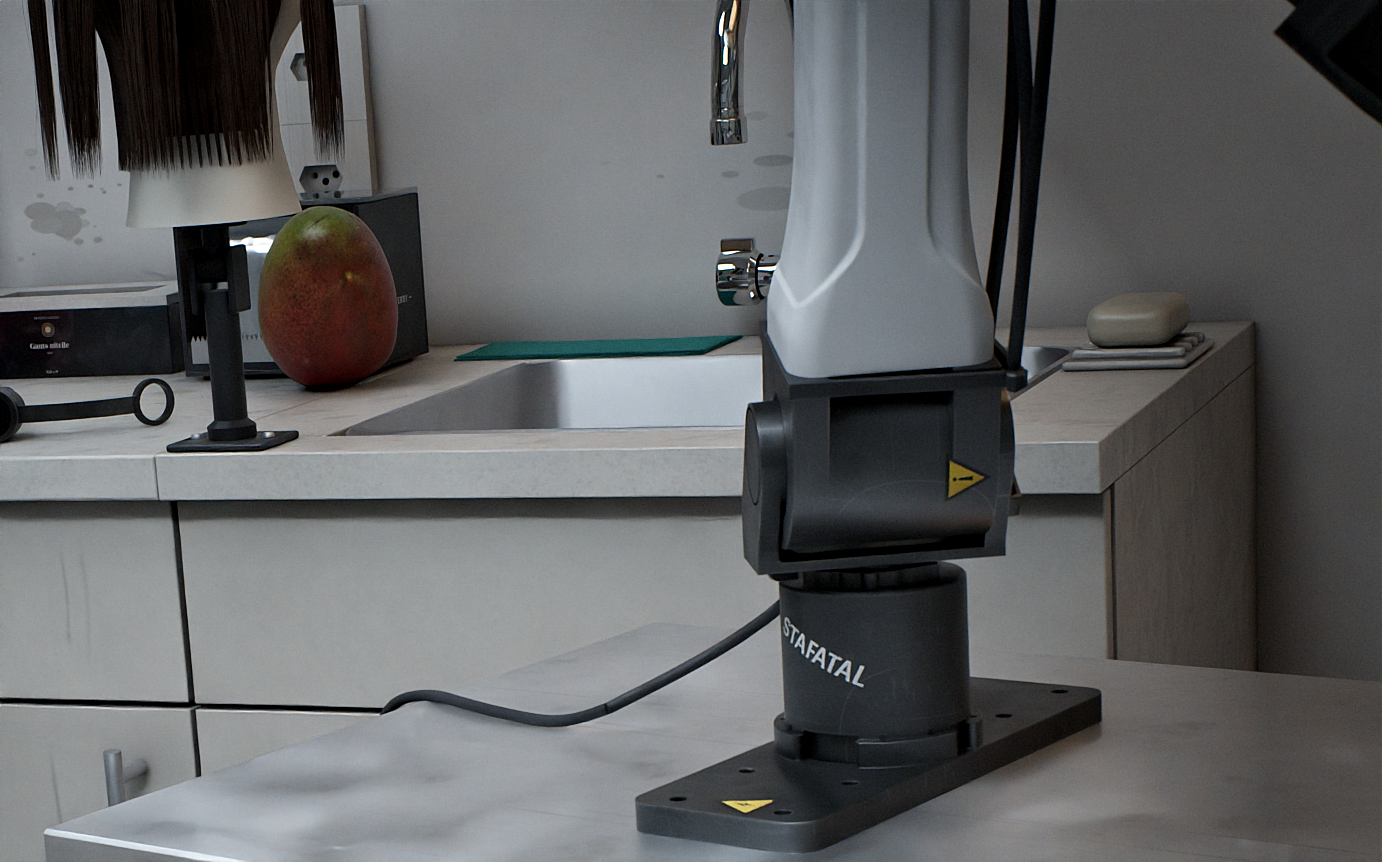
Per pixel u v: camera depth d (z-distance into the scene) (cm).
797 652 103.3
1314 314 218.2
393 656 196.8
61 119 257.3
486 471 188.7
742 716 115.0
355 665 198.1
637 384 227.5
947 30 92.4
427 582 194.4
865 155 93.8
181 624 203.0
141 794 207.5
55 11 185.4
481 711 118.2
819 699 102.8
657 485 184.1
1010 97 94.5
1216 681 114.3
